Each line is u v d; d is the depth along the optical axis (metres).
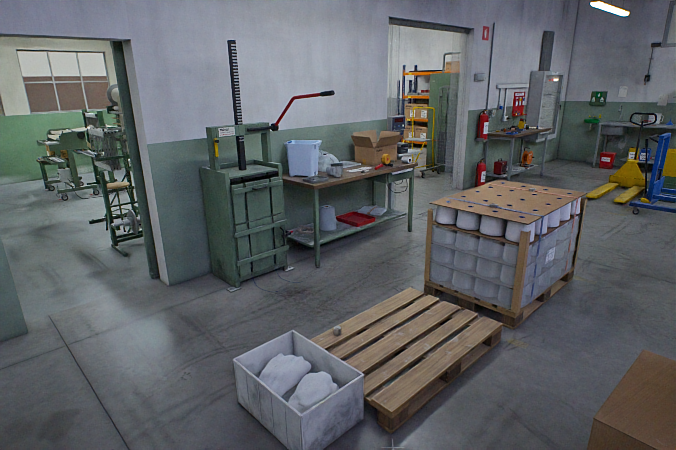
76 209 6.499
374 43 5.040
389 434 2.224
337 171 4.208
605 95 8.839
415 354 2.639
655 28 7.997
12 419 2.364
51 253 4.770
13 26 2.763
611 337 3.014
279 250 4.024
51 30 2.907
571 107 9.367
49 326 3.296
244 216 3.700
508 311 3.124
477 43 6.542
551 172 8.432
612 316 3.281
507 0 6.870
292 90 4.387
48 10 2.871
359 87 5.030
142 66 3.357
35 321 3.371
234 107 3.656
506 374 2.660
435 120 8.515
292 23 4.211
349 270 4.190
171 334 3.163
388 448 2.138
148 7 3.292
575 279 3.903
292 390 2.381
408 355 2.630
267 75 4.147
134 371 2.756
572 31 8.908
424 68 11.812
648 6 7.995
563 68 8.999
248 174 3.670
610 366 2.709
